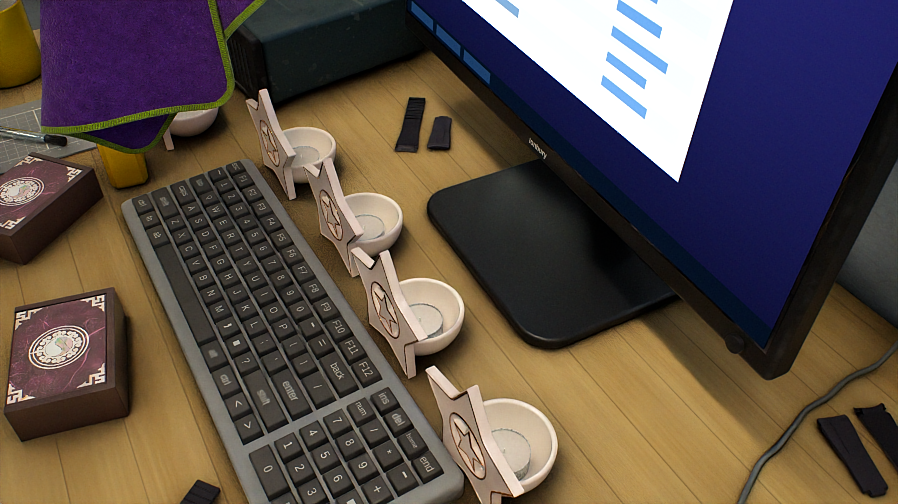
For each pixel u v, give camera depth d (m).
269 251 0.712
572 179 0.632
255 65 0.874
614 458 0.583
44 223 0.743
